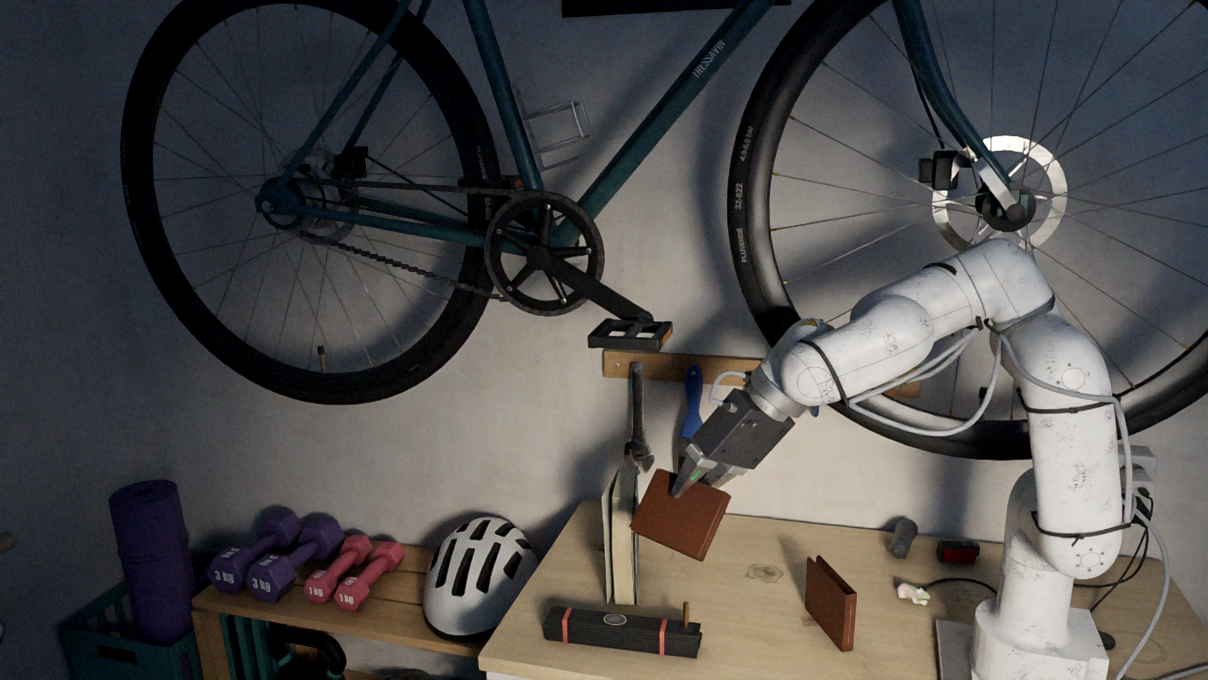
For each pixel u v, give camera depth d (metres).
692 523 1.008
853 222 1.309
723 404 0.945
